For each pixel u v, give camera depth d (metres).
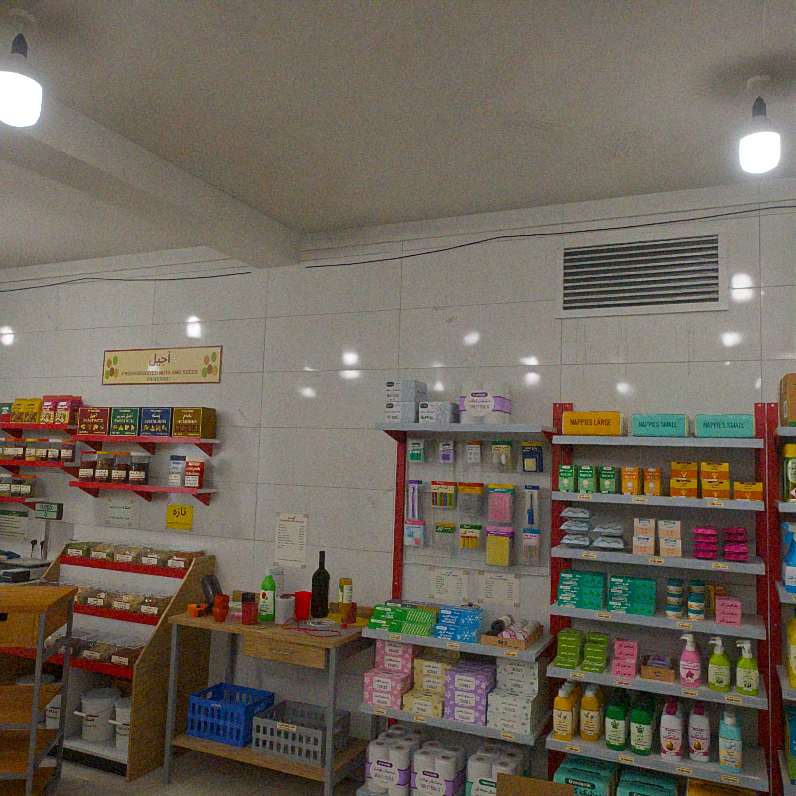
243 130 2.963
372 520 3.941
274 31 2.264
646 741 2.915
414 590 3.799
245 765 3.961
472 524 3.704
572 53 2.330
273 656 3.499
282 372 4.279
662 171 3.233
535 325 3.670
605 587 3.200
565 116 2.753
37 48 2.405
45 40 2.356
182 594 4.077
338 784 3.767
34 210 4.049
